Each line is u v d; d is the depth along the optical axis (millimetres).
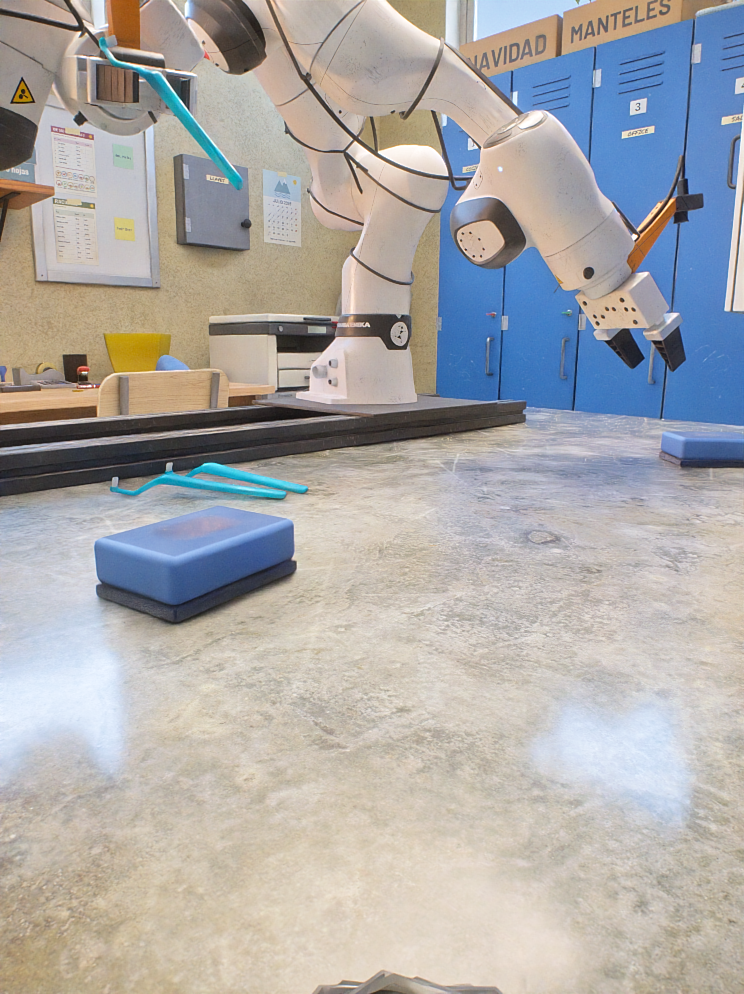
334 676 286
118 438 707
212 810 202
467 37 2892
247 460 800
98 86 507
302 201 2925
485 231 715
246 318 2223
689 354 1947
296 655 305
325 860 182
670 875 176
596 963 150
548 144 632
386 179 947
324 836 191
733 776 217
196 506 580
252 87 2645
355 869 179
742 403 1868
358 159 998
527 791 211
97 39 565
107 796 207
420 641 320
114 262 2348
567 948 154
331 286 3131
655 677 285
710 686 277
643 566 429
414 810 203
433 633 329
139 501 597
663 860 181
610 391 2135
